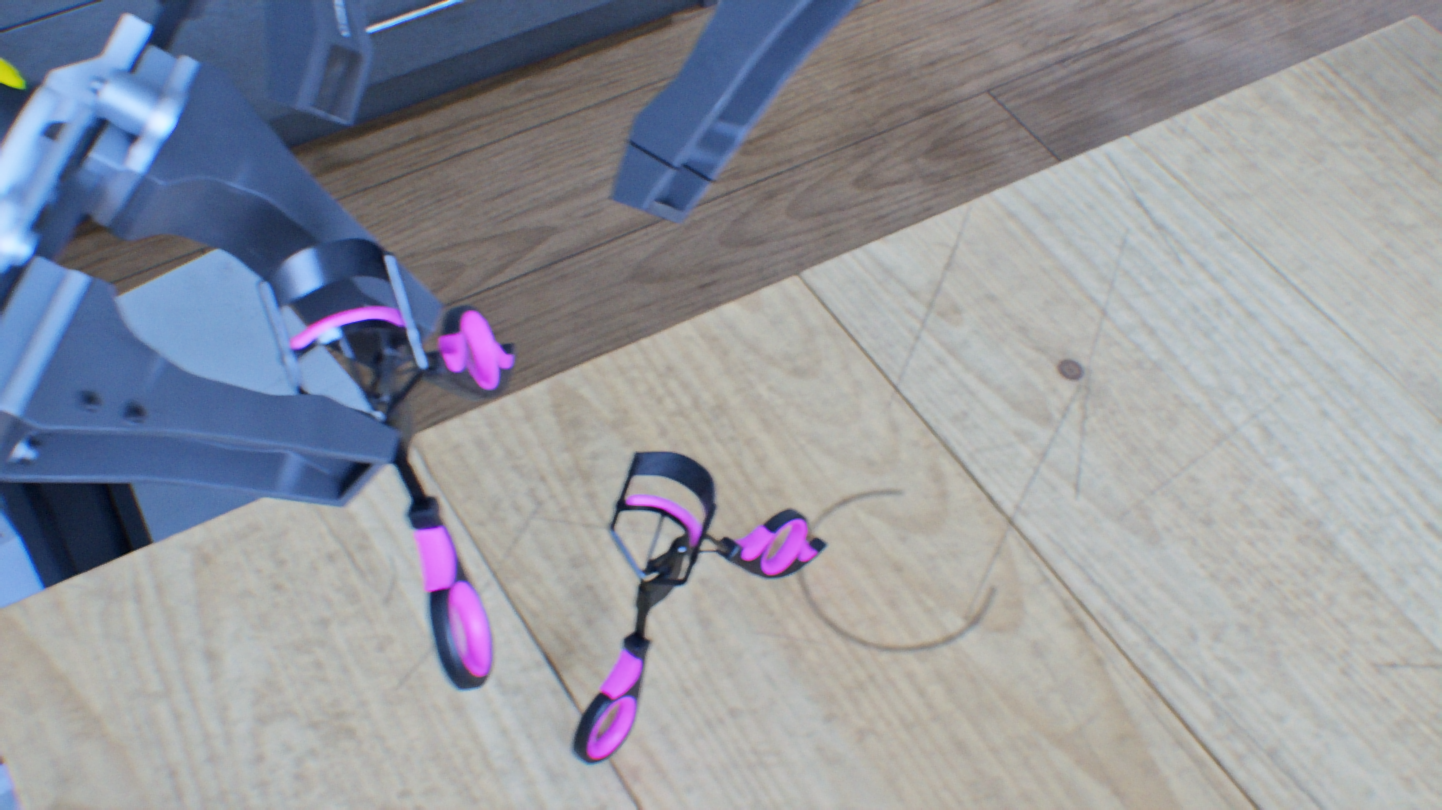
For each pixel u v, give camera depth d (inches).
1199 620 26.25
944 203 74.84
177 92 17.30
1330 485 27.84
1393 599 26.50
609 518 27.38
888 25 82.27
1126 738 25.01
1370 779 24.61
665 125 16.95
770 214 74.38
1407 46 34.65
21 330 15.85
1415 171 32.40
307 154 76.57
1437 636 26.09
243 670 25.63
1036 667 25.74
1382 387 29.12
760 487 27.78
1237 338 29.78
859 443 28.34
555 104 78.69
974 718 25.20
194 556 26.88
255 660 25.74
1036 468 28.02
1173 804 24.37
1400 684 25.58
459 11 74.90
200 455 17.18
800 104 78.77
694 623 26.19
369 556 26.90
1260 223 31.53
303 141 76.86
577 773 24.61
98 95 17.72
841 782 24.56
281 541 27.07
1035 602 26.45
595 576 26.70
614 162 76.34
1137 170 32.37
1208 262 30.90
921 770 24.68
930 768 24.70
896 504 27.58
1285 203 31.86
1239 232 31.40
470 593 18.71
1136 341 29.73
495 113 78.30
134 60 18.19
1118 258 30.95
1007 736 25.03
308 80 18.23
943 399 28.91
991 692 25.47
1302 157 32.62
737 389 29.04
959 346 29.64
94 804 24.28
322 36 18.22
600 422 28.59
